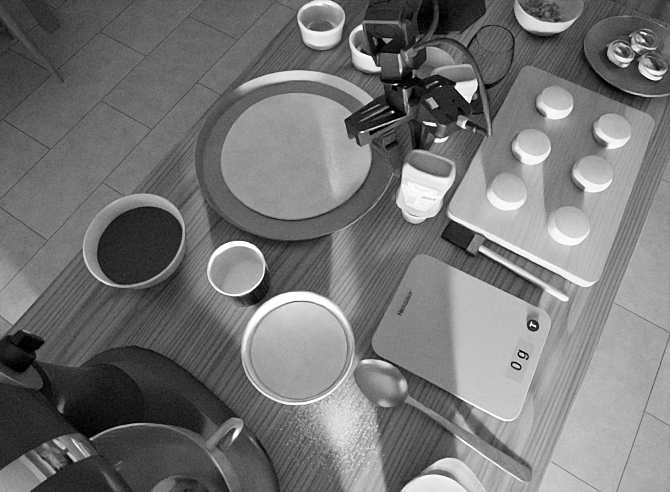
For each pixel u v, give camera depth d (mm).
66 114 1964
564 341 665
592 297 691
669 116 825
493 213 726
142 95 2002
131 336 671
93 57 2094
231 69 2057
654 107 833
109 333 673
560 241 695
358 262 715
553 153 770
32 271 1678
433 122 499
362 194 760
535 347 644
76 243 1722
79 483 311
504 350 643
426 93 521
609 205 730
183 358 658
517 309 666
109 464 351
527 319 660
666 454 1422
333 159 776
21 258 1699
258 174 766
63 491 301
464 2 915
